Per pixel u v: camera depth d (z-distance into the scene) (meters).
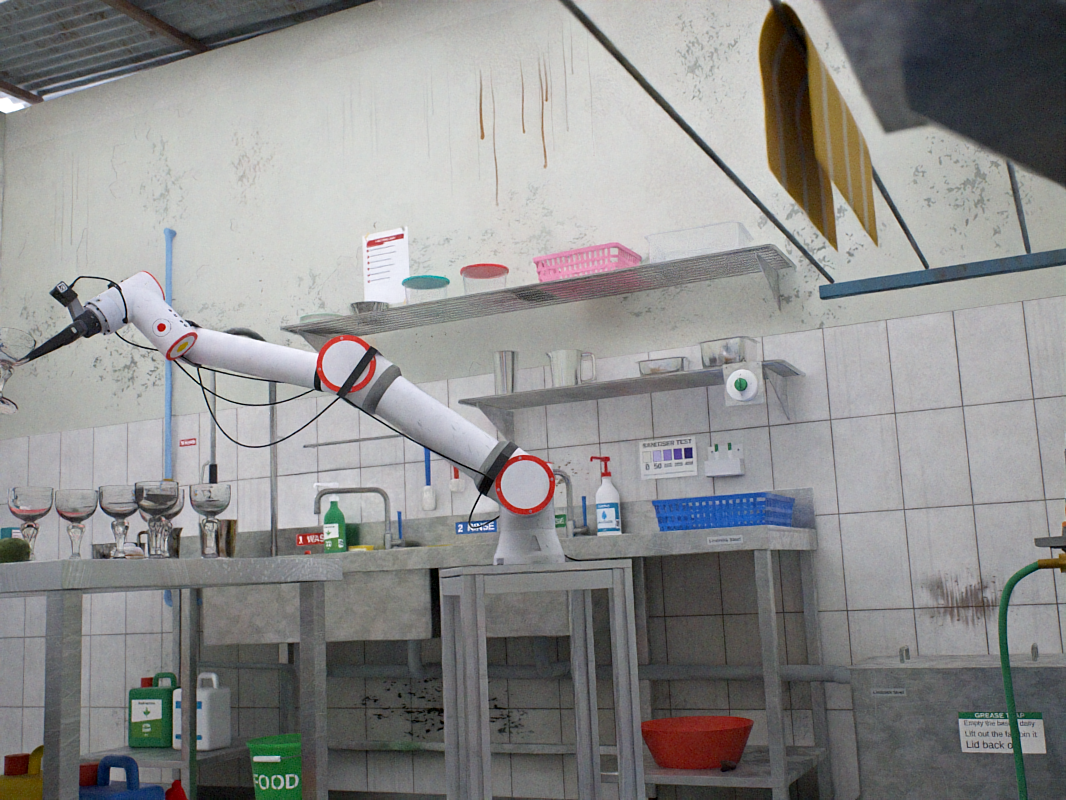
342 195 4.592
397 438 4.335
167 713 4.210
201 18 4.840
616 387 3.779
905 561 3.491
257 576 2.065
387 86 4.561
